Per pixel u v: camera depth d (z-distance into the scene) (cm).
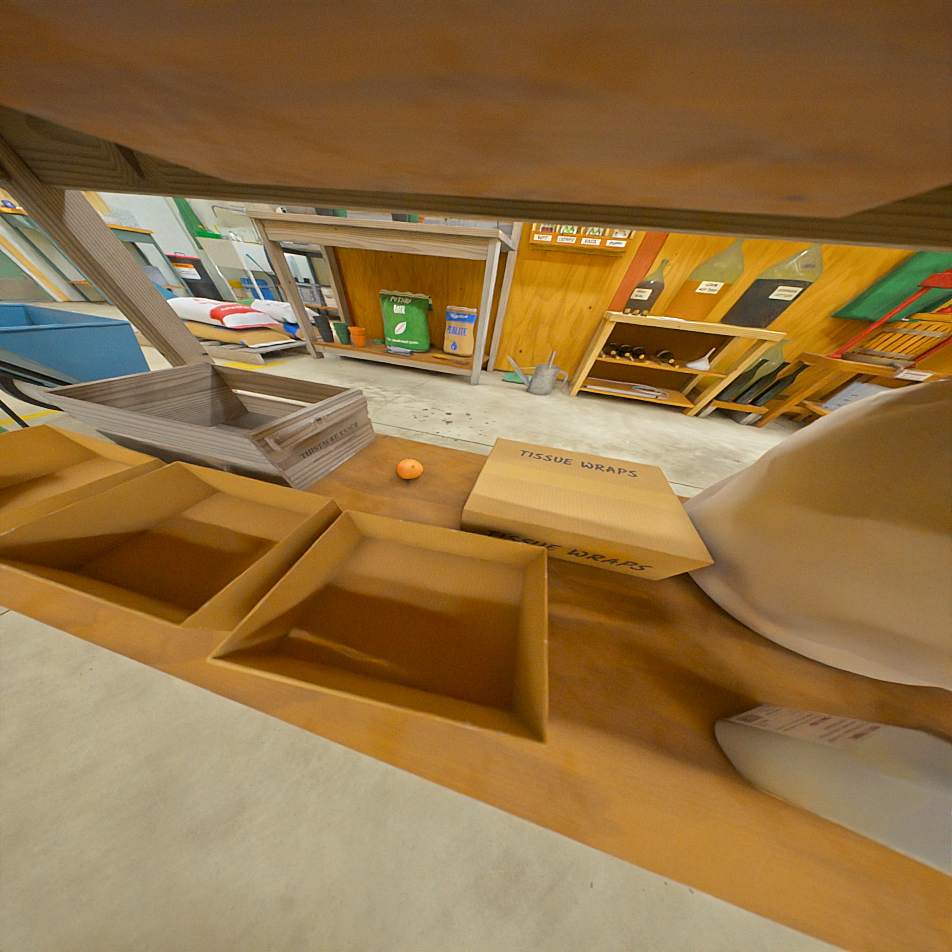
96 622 29.9
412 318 168.2
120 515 36.2
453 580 37.8
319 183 21.0
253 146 15.7
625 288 150.5
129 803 31.3
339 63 8.8
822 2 5.7
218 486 45.2
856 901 19.7
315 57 8.6
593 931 27.5
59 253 277.0
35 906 26.0
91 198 281.2
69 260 261.3
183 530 40.5
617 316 132.0
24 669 40.2
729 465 116.3
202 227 326.7
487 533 41.3
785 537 27.6
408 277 175.7
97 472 49.2
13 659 41.0
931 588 19.3
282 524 43.2
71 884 27.0
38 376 67.4
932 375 119.8
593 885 29.7
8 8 8.1
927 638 20.1
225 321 157.0
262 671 20.5
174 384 56.0
